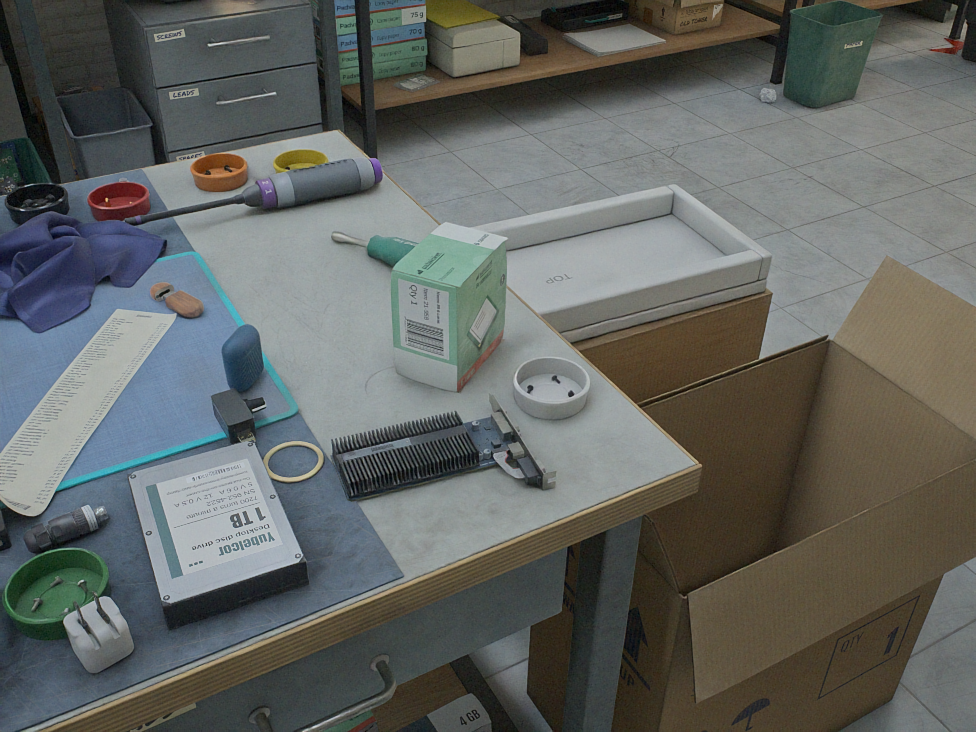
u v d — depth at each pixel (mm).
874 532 1188
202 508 757
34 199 1205
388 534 776
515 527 785
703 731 1276
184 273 1075
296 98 2567
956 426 1310
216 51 2403
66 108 2577
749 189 3026
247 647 689
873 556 1198
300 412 895
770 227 2834
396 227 1176
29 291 1002
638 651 1193
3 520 757
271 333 995
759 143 3303
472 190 2990
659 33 3575
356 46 3065
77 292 1030
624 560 922
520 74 3219
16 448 842
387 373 945
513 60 3247
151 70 2364
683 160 3186
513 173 3088
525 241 1600
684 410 1381
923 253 2728
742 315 1553
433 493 814
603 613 953
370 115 2969
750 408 1460
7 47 2909
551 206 2915
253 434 857
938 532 1248
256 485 778
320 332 998
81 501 797
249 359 891
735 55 3994
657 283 1445
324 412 896
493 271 915
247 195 1178
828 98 3558
